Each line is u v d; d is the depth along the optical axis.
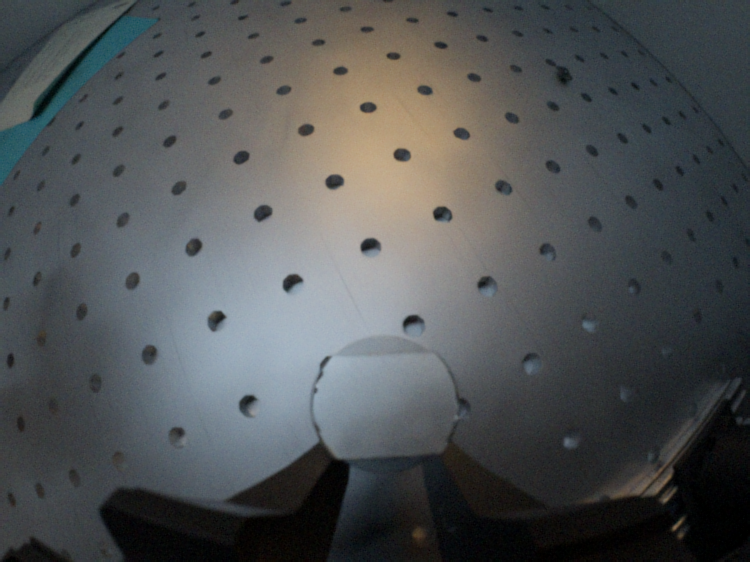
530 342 0.183
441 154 0.223
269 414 0.166
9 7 0.230
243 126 0.228
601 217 0.212
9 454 0.136
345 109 0.234
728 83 0.226
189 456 0.155
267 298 0.186
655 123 0.255
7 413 0.146
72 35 0.308
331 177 0.217
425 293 0.190
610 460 0.159
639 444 0.162
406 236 0.201
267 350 0.177
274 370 0.174
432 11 0.290
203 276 0.189
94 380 0.169
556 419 0.168
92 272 0.187
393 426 0.080
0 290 0.177
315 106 0.235
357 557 0.142
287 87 0.245
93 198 0.206
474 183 0.216
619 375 0.176
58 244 0.193
